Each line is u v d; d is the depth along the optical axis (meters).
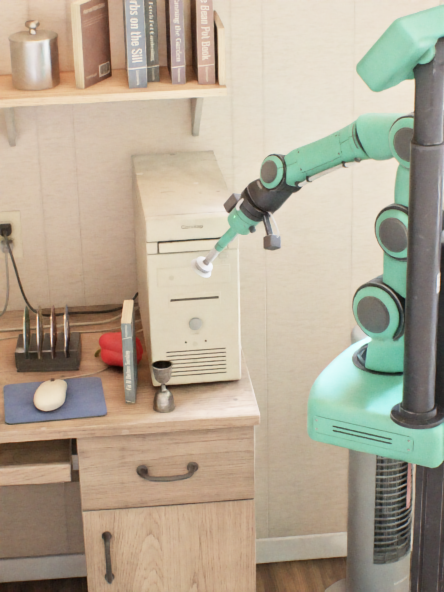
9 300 3.324
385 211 2.401
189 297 2.857
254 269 3.354
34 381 2.985
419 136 2.151
